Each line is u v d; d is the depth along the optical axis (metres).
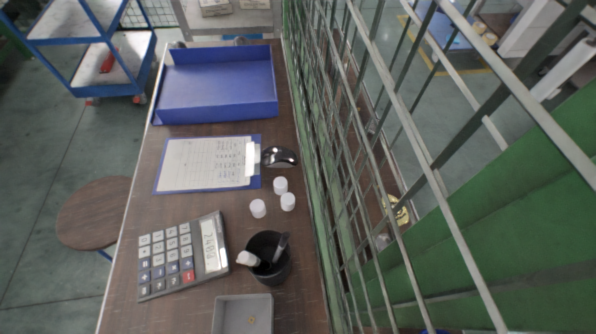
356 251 0.287
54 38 1.440
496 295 0.125
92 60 1.893
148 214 0.548
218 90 0.753
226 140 0.659
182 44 0.817
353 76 0.823
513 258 0.113
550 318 0.100
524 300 0.110
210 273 0.471
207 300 0.466
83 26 1.541
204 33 1.019
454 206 0.166
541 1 1.909
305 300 0.473
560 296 0.095
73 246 0.859
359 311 0.302
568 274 0.074
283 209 0.565
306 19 0.474
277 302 0.469
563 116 0.099
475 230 0.134
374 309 0.249
